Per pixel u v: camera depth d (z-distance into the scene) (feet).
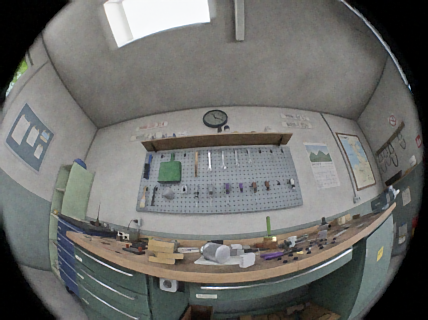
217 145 4.605
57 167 3.355
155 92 4.802
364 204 2.819
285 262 1.158
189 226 3.546
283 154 4.187
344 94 3.703
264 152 4.289
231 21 2.361
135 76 3.961
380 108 2.308
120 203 4.004
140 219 3.618
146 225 3.622
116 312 0.847
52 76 1.888
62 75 2.416
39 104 1.727
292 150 4.320
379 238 0.752
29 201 1.461
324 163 3.931
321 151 4.170
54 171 3.160
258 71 3.977
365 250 0.842
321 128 4.695
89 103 4.498
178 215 3.713
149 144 4.466
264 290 1.073
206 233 3.421
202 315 2.058
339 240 1.182
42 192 2.324
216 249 1.616
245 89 4.776
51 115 2.657
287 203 3.454
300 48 2.706
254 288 1.110
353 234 1.064
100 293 0.999
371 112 3.203
